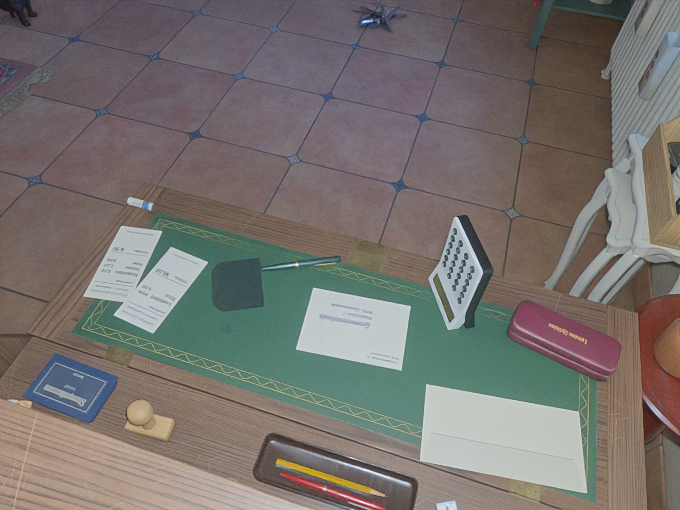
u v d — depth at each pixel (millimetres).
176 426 701
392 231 1894
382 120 2279
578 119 2336
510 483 672
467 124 2284
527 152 2186
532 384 757
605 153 2201
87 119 2207
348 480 665
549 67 2580
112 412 709
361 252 894
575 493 668
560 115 2348
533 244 1882
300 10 2823
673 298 962
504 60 2603
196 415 711
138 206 928
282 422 710
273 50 2578
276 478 663
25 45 2522
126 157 2076
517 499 661
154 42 2581
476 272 693
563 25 2833
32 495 347
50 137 2130
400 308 826
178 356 763
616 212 1209
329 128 2232
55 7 2746
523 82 2493
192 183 2002
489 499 660
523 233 1912
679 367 837
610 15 2489
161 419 689
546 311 788
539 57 2631
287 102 2330
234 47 2581
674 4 1705
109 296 819
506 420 722
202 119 2236
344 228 1894
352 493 655
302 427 706
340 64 2527
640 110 1758
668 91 1579
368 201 1980
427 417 720
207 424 704
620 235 1162
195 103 2301
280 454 681
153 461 363
